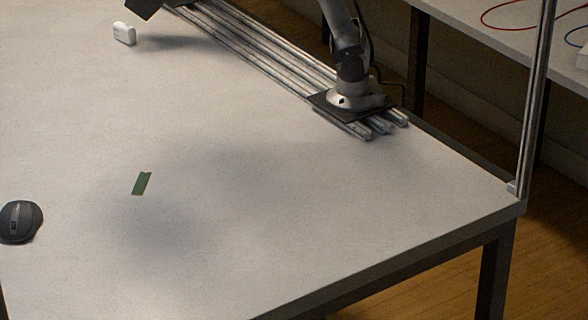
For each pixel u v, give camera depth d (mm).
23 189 1981
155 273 1776
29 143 2110
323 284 1746
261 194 1956
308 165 2031
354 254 1808
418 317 3028
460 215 1894
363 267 1780
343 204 1926
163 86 2287
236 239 1847
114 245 1839
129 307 1707
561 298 3085
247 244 1835
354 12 4293
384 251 1814
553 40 2659
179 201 1942
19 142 2114
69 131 2144
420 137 2105
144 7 2366
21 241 1846
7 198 1958
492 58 3698
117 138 2120
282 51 2401
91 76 2328
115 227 1881
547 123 3585
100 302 1718
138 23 2535
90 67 2361
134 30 2430
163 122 2167
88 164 2046
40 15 2578
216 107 2212
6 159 2064
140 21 2543
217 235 1857
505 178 1991
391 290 3126
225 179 1997
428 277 3171
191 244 1838
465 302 3077
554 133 3574
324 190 1963
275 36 2426
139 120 2174
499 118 3770
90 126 2159
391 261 1806
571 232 3338
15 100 2248
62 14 2581
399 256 1811
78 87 2289
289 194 1954
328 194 1952
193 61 2376
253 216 1901
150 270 1782
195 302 1715
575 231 3341
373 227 1869
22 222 1847
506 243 1990
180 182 1991
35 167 2040
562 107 3498
